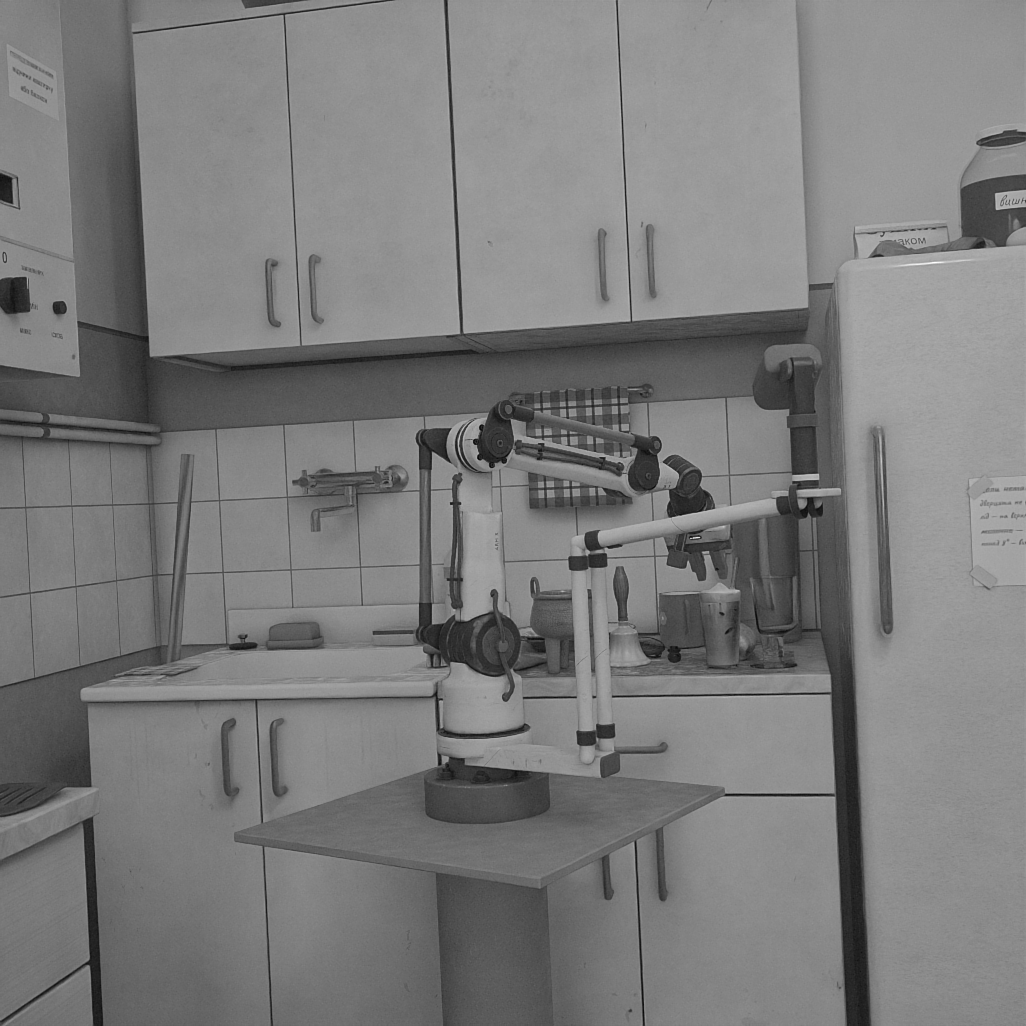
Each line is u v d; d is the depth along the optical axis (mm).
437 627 1652
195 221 2387
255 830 1589
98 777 2145
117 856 2141
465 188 2282
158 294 2405
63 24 2481
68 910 1305
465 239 2284
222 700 2098
